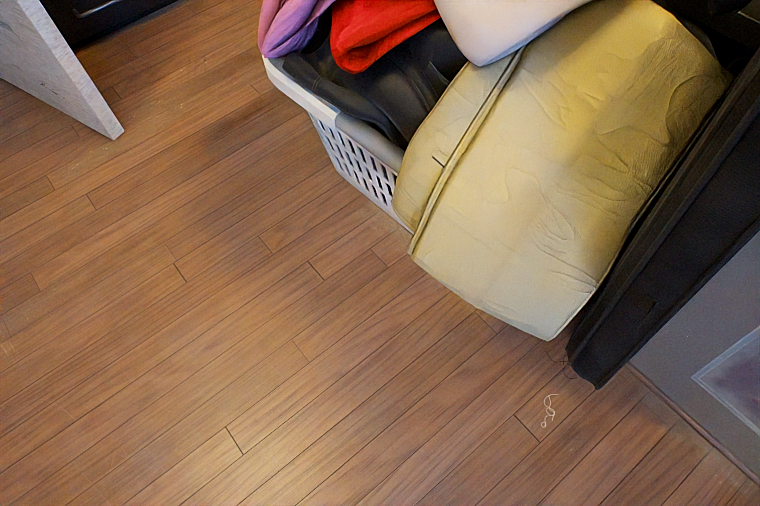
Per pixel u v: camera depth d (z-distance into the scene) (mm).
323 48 830
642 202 650
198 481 823
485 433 836
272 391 891
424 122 691
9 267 1052
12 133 1252
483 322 934
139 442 859
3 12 984
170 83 1313
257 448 844
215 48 1374
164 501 810
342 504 794
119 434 868
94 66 1364
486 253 649
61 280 1030
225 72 1323
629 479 790
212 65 1340
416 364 901
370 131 781
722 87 635
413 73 716
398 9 657
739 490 774
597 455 810
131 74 1339
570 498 781
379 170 913
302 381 897
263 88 1284
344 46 684
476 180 653
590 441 821
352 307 964
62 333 970
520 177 652
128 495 818
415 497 794
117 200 1127
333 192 1105
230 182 1135
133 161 1183
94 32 1358
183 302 989
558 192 646
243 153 1177
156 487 822
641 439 818
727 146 383
